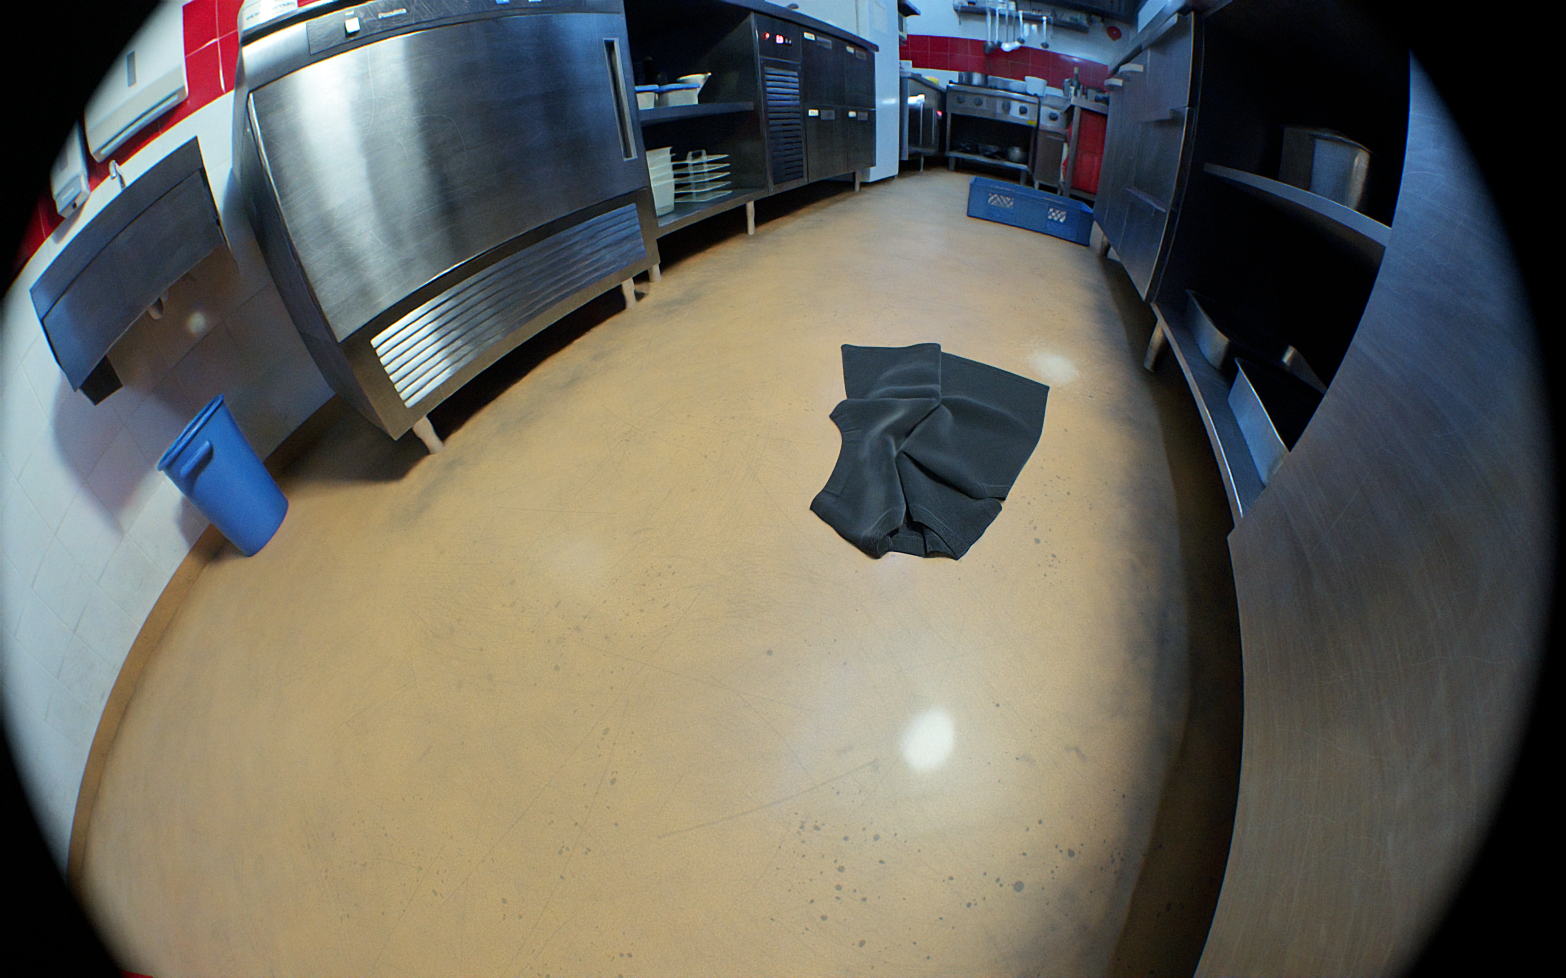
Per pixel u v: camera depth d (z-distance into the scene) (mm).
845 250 1266
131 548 329
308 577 540
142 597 364
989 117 2538
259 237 441
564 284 792
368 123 306
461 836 309
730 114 1122
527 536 567
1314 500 170
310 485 727
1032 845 285
